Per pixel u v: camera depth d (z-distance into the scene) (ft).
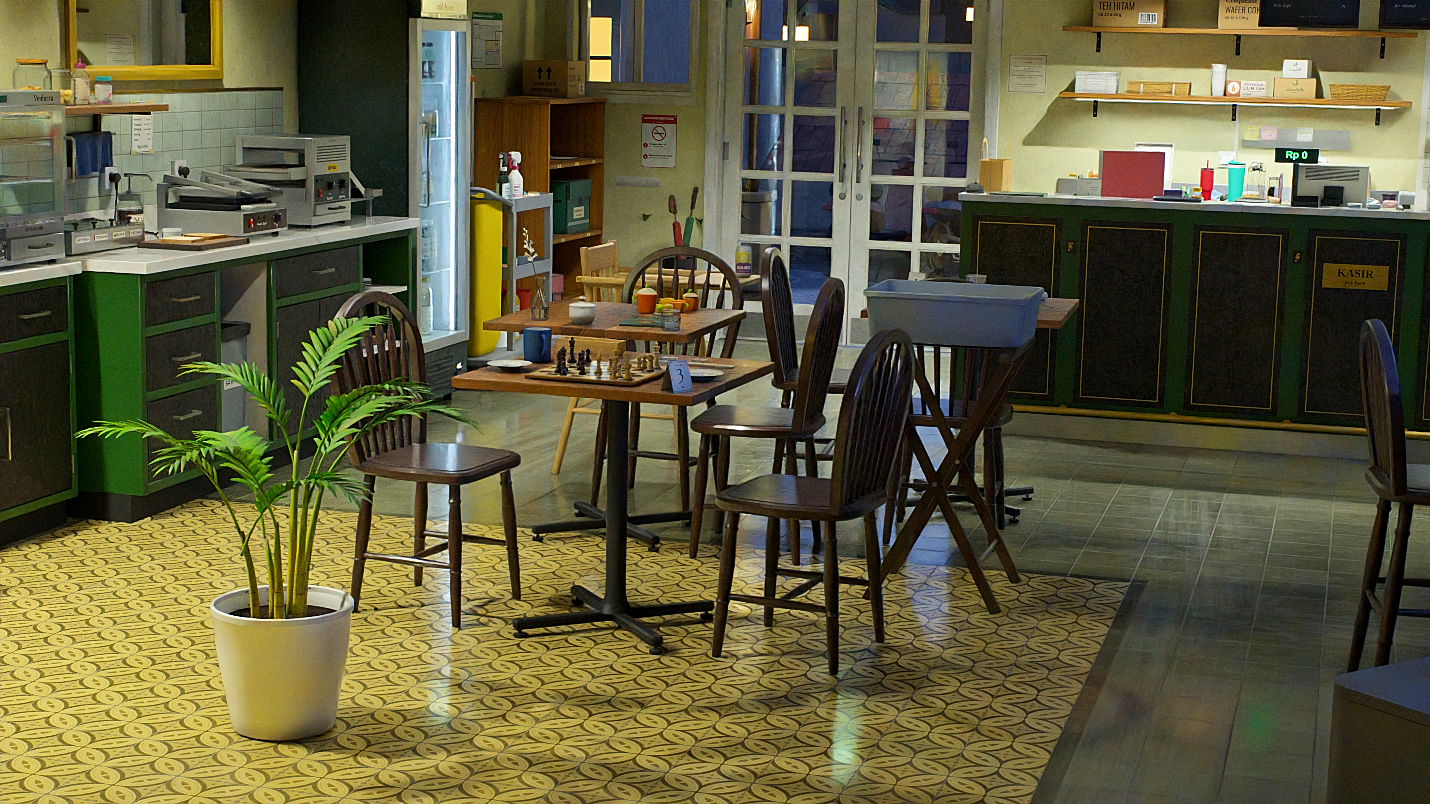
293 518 17.276
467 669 18.901
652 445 29.689
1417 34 35.260
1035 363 30.882
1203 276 30.027
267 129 30.486
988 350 23.407
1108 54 37.558
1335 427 29.649
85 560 22.503
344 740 16.914
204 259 24.889
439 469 20.151
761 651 19.670
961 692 18.547
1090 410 30.593
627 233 40.585
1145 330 30.365
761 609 21.142
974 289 21.992
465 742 16.931
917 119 39.052
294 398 27.460
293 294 27.253
